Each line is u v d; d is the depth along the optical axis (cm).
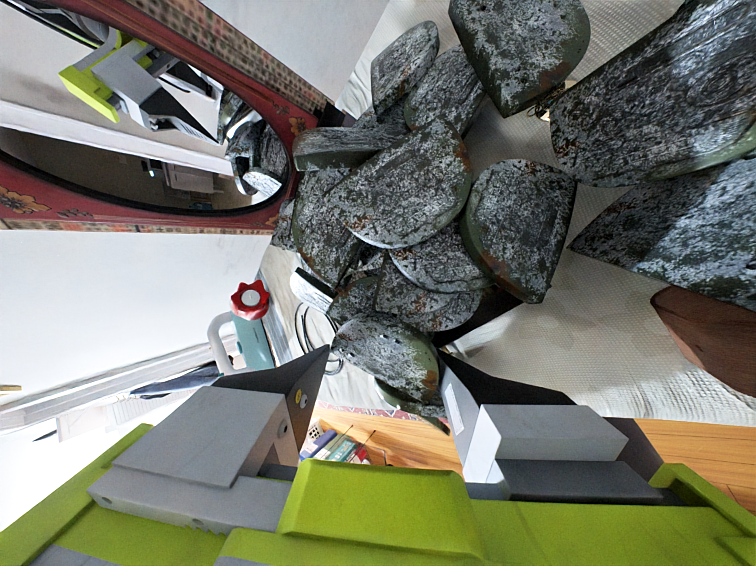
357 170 8.4
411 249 8.7
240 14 14.2
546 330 10.8
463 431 6.9
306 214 10.3
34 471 140.2
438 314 10.1
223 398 6.2
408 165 7.9
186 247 35.7
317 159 7.8
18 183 7.9
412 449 139.3
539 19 7.2
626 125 5.8
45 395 69.8
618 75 5.7
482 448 5.6
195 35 8.2
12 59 6.0
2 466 120.0
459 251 8.4
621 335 8.7
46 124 7.4
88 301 36.1
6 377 47.3
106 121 8.3
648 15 6.6
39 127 7.4
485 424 5.5
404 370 10.2
